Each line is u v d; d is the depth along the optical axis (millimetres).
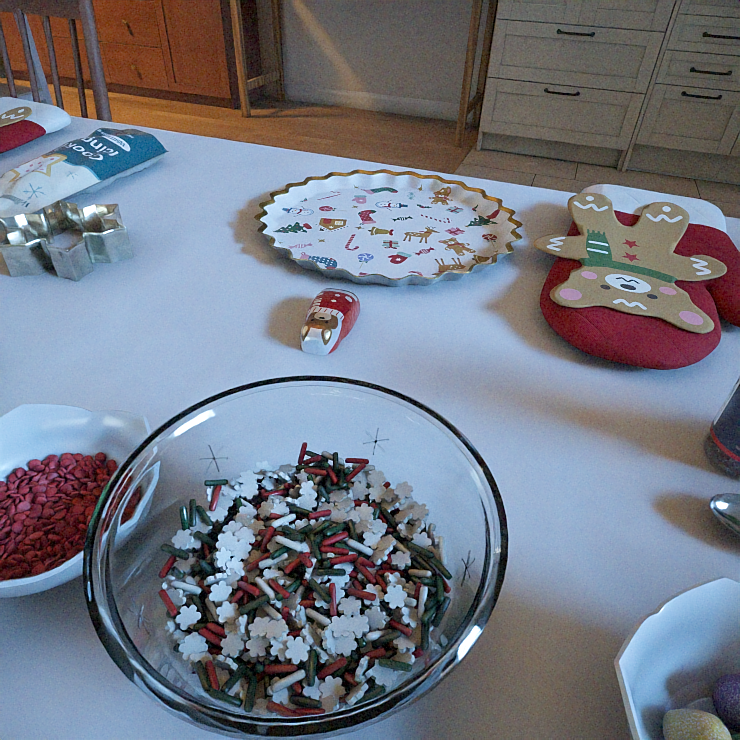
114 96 3850
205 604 175
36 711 178
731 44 2492
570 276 379
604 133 2868
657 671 180
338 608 167
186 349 332
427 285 401
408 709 182
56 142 633
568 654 198
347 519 195
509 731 178
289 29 3673
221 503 197
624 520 245
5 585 175
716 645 186
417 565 183
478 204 518
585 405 304
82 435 244
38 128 623
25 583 177
